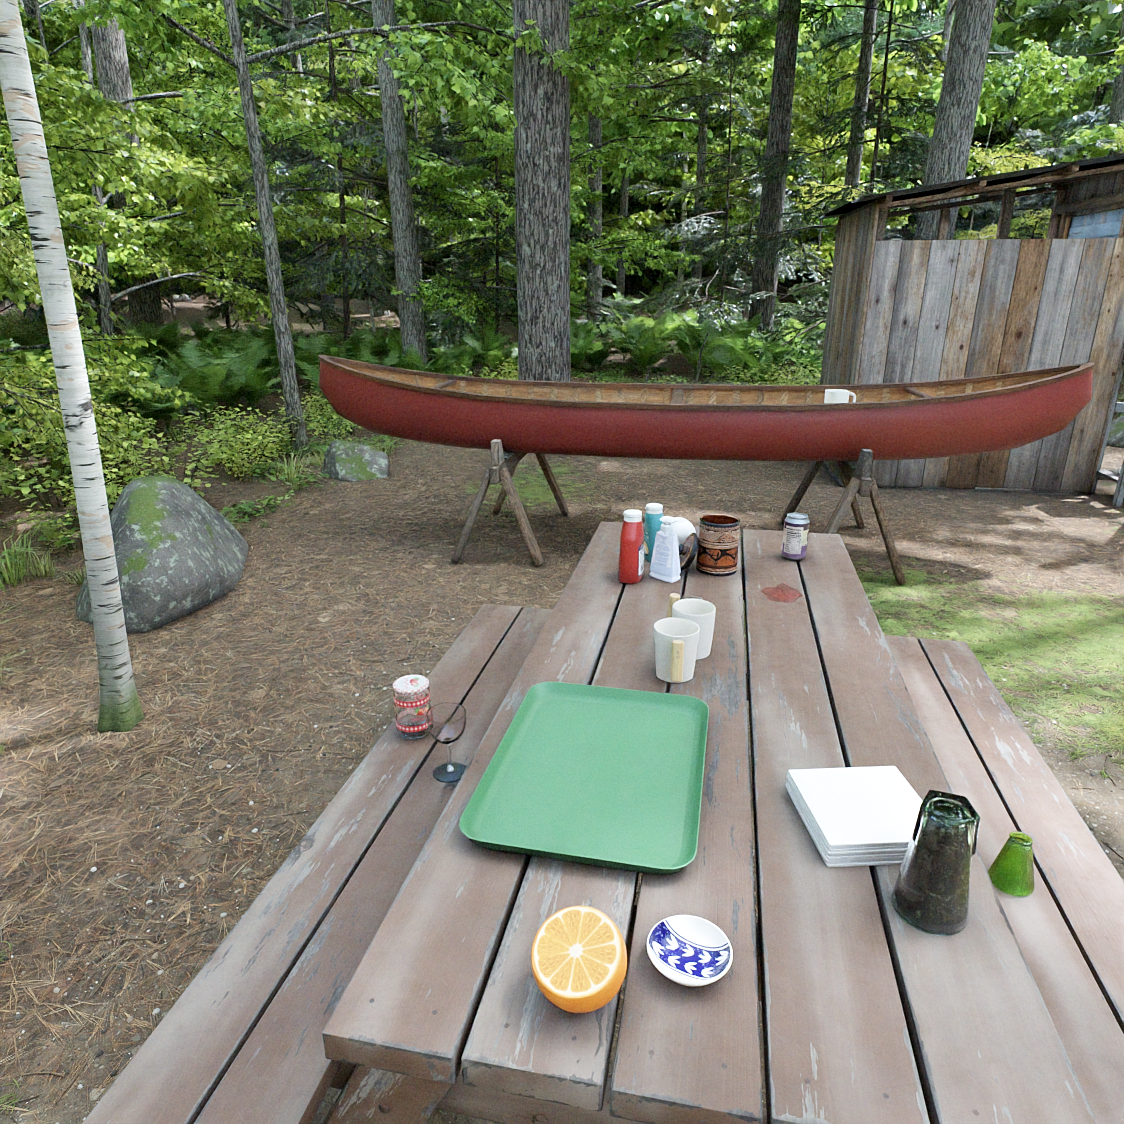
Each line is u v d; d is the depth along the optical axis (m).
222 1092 1.042
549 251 6.787
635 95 10.097
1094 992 1.185
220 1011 1.159
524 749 1.243
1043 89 19.964
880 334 5.479
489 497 5.610
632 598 1.846
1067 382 3.871
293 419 6.837
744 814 1.092
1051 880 1.407
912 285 5.343
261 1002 1.173
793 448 3.953
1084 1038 1.112
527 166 6.562
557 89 6.364
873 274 5.355
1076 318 5.263
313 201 12.701
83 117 5.250
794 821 1.077
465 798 1.128
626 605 1.806
